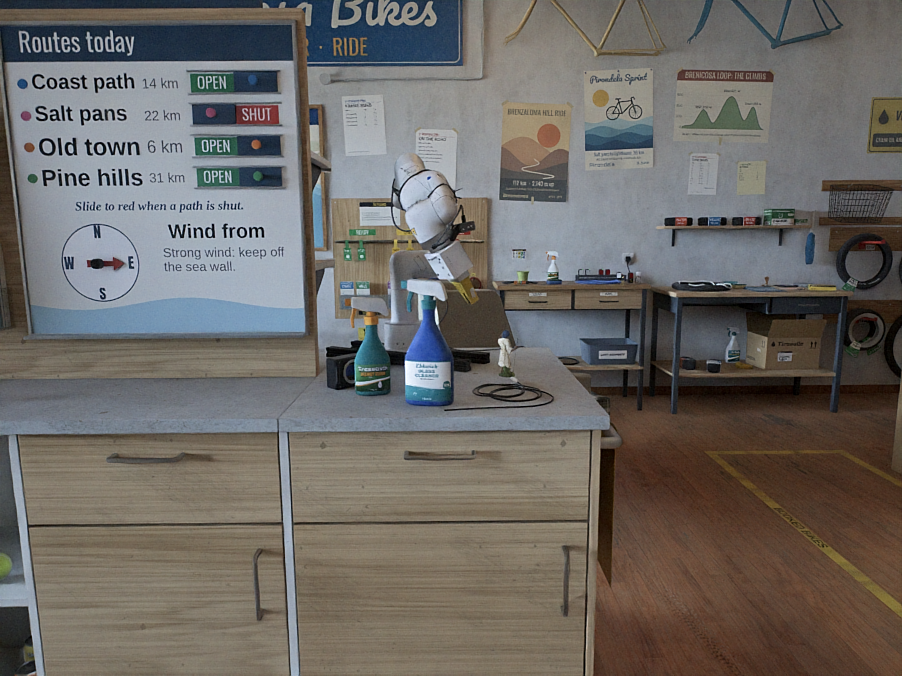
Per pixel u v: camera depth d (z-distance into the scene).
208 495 1.320
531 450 1.310
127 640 1.371
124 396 1.445
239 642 1.373
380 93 4.551
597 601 2.149
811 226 4.545
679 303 4.261
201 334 1.575
